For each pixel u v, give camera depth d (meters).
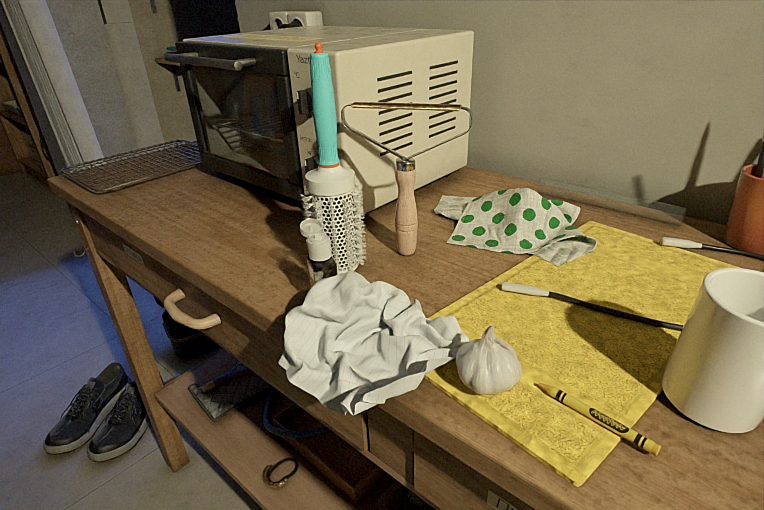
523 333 0.457
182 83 2.704
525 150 0.830
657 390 0.389
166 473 1.271
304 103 0.598
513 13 0.755
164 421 1.197
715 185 0.662
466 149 0.828
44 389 1.561
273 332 0.507
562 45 0.724
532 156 0.826
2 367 1.662
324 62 0.464
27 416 1.462
